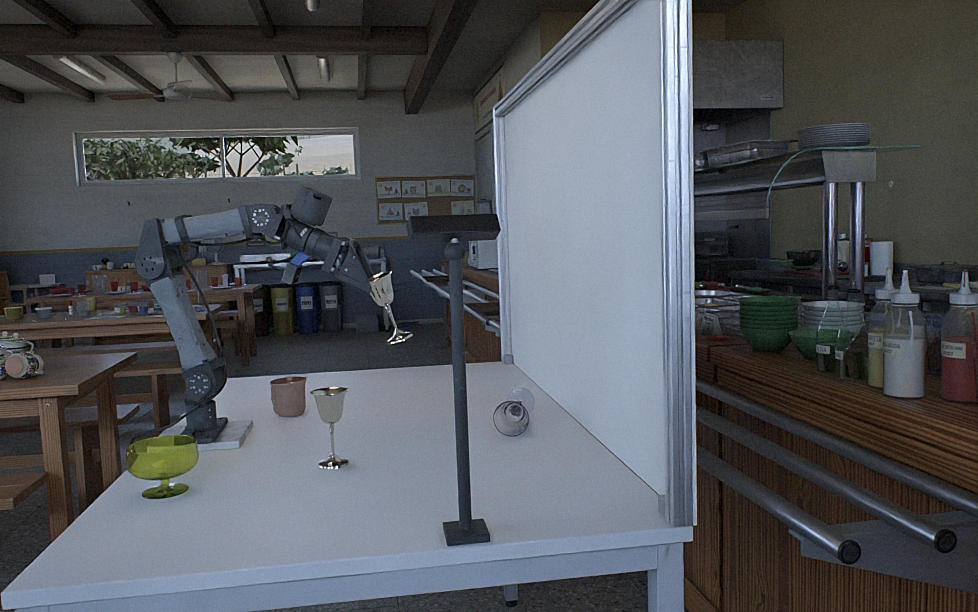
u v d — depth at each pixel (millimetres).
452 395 1995
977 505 1076
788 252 5396
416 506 1201
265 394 2095
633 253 1274
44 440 2695
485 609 2494
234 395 2097
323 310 9644
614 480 1289
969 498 1094
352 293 9951
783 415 1577
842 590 1519
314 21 6488
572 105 1598
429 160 9965
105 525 1169
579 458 1417
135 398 4777
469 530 1067
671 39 1017
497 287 4976
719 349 1924
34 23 6239
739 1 6366
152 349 5642
